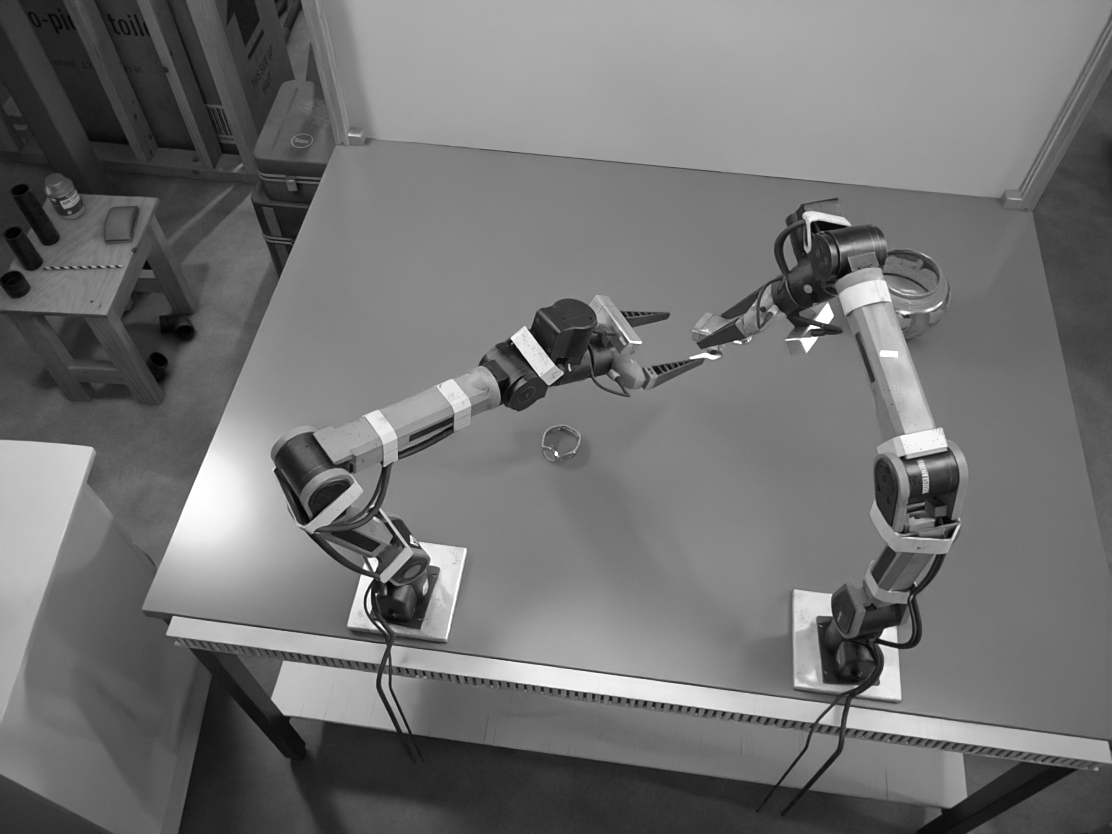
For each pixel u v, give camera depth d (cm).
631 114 188.1
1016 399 163.8
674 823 205.6
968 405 163.0
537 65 181.8
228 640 138.1
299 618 139.8
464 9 174.1
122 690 175.7
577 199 191.7
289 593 142.1
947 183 191.5
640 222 188.1
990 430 160.1
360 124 199.4
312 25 177.9
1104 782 211.2
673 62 177.3
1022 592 143.1
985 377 166.5
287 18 370.3
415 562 128.4
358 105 195.4
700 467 155.4
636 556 146.0
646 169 197.1
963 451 157.6
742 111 184.1
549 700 197.7
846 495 152.6
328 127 262.4
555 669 136.0
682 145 192.6
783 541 147.7
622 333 121.3
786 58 173.4
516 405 117.9
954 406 162.9
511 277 179.3
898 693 132.7
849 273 109.9
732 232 186.7
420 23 177.7
